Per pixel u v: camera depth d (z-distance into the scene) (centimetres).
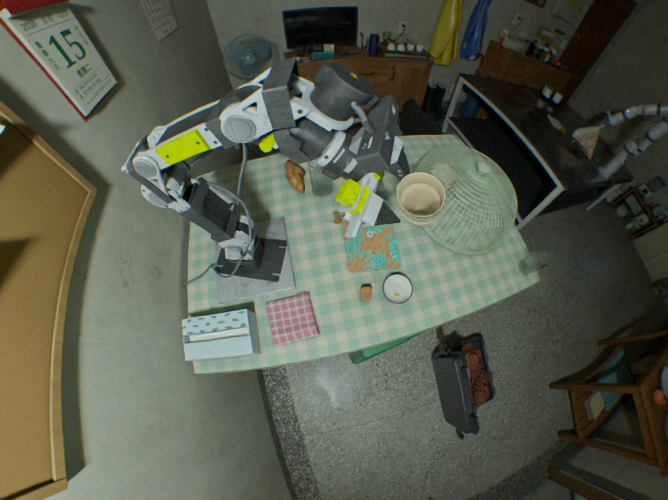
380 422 110.3
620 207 166.3
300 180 77.3
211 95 110.4
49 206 19.9
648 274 135.9
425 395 115.6
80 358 22.3
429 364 123.1
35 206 17.2
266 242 69.3
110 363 28.8
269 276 65.0
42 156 17.7
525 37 114.6
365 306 63.5
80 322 24.5
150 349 42.7
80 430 16.9
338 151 28.6
